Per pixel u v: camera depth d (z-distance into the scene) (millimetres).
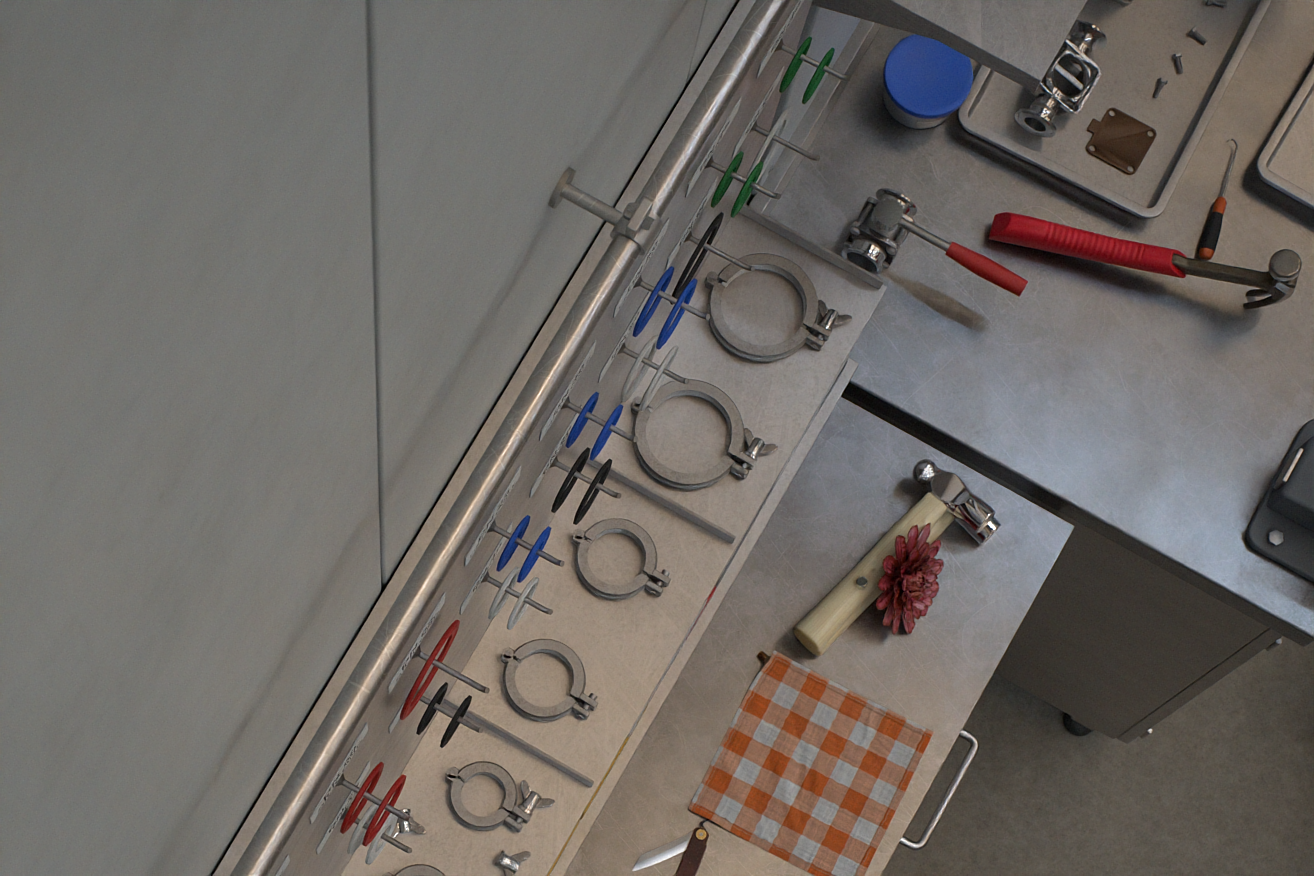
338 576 1772
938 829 3985
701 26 1983
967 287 3196
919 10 2383
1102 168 3220
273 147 1046
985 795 3995
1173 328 3187
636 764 3089
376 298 1404
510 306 1842
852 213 3213
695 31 1966
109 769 1403
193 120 929
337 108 1106
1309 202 3185
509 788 2630
